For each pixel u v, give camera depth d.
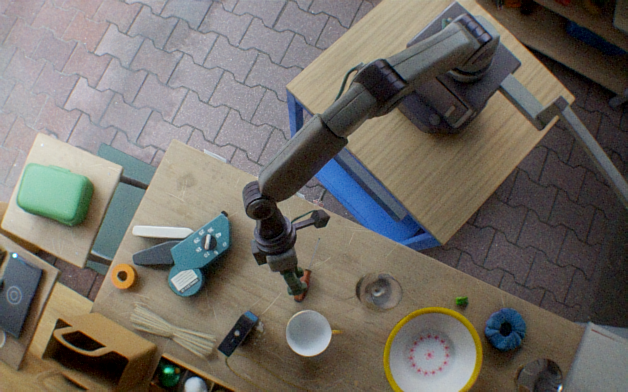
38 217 1.382
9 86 2.155
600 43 2.010
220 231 1.110
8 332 0.979
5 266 1.022
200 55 2.162
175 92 2.136
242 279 1.134
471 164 1.218
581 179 2.054
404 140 1.230
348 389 1.090
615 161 2.068
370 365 1.098
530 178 2.059
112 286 1.132
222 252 1.105
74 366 0.973
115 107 2.127
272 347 1.107
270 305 1.123
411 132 1.233
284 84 2.135
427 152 1.224
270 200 0.762
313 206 1.160
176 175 1.175
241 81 2.139
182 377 1.093
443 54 0.757
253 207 0.758
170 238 1.130
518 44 1.272
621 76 1.988
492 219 2.031
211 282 1.133
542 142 2.085
